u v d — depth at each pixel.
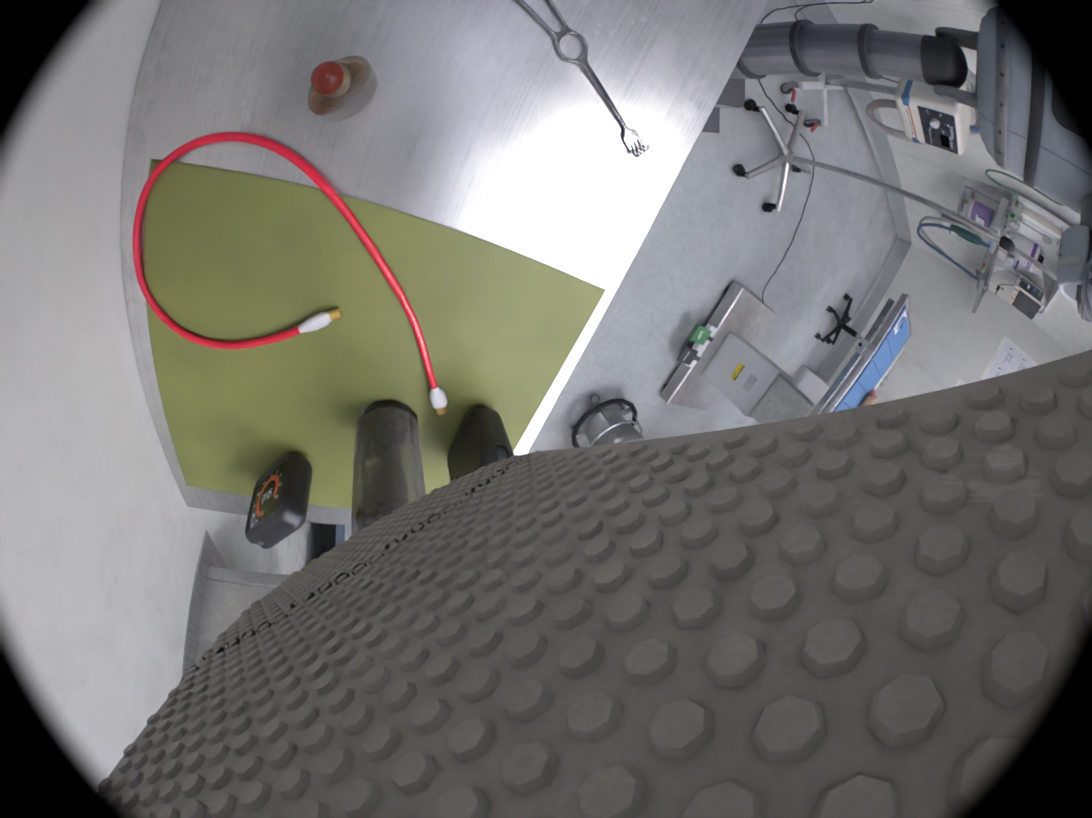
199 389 0.196
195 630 0.215
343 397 0.256
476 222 0.212
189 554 0.246
